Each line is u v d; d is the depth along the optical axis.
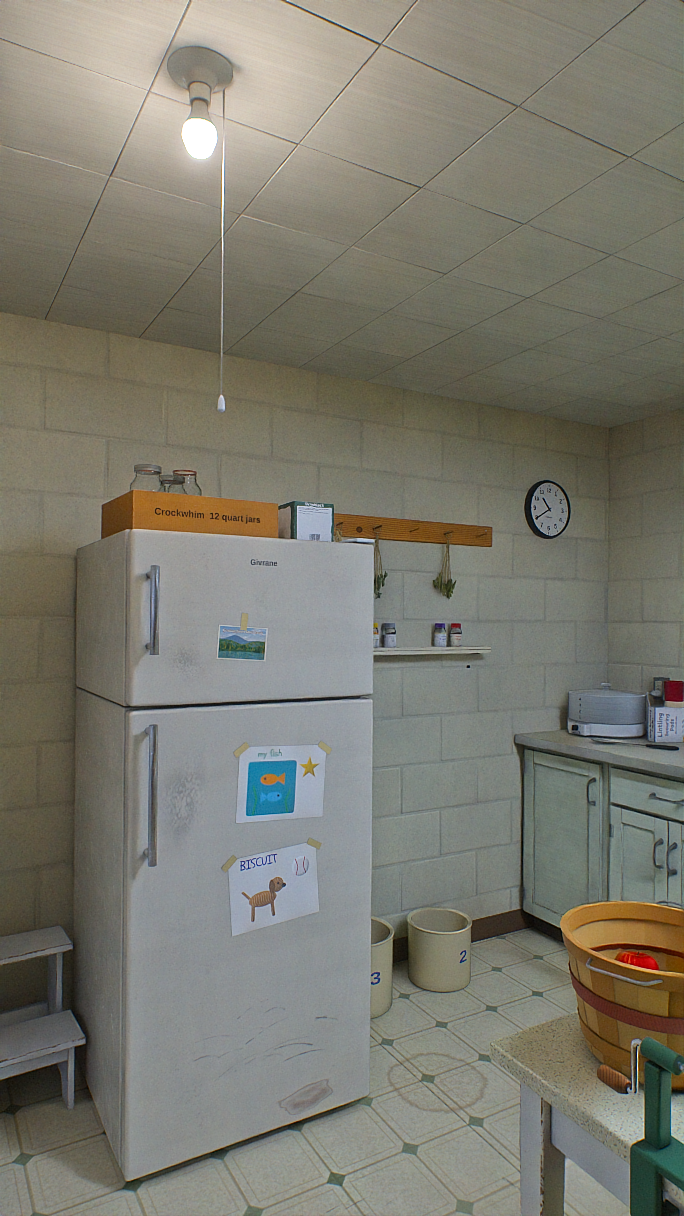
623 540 3.675
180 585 1.907
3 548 2.391
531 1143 1.171
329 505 2.271
